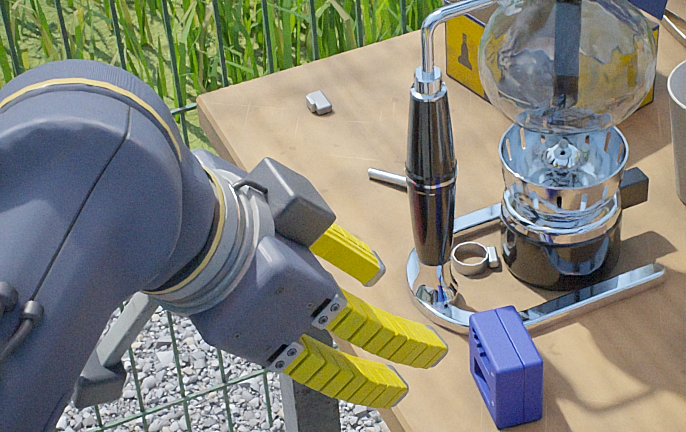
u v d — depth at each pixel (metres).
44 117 0.628
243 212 0.719
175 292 0.709
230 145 1.178
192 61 2.642
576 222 1.009
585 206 0.992
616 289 1.022
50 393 0.647
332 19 2.505
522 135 1.165
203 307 0.723
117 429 2.030
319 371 0.768
